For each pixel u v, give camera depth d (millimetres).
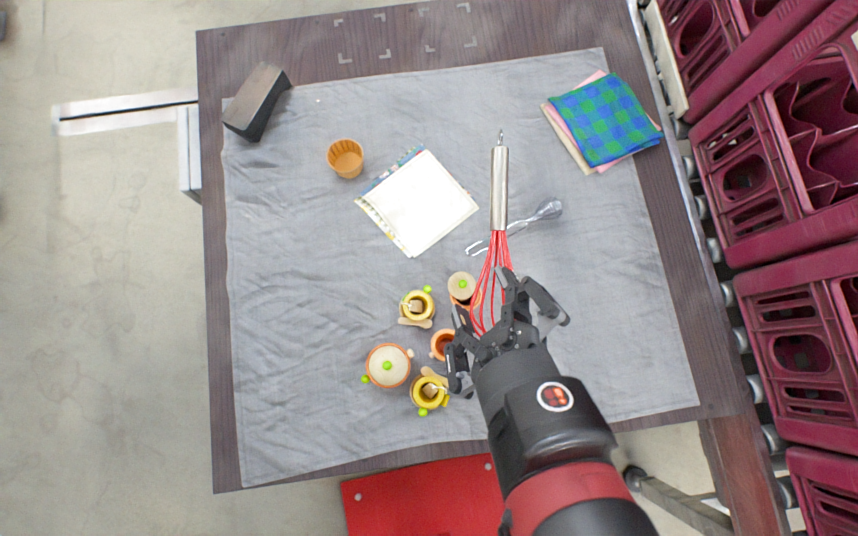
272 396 739
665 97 867
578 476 259
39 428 1348
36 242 1477
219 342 760
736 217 784
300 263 779
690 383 738
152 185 1517
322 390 740
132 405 1361
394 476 1299
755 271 712
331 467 715
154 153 1543
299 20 898
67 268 1456
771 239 665
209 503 1299
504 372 335
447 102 854
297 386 741
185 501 1301
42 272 1454
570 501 248
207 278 784
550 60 873
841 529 620
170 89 1597
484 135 839
